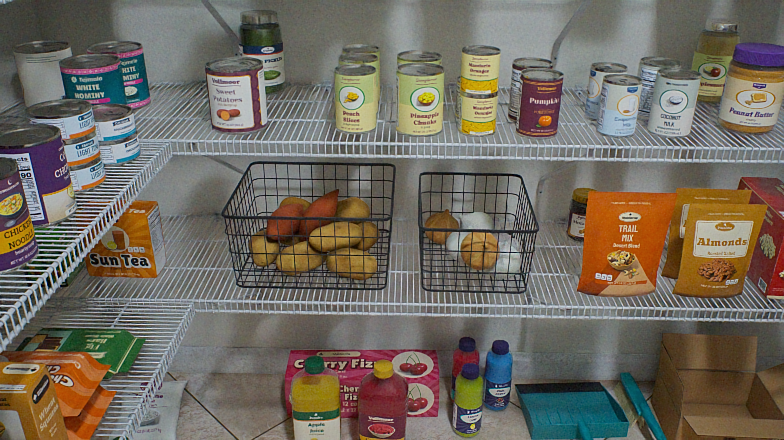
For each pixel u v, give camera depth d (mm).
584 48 1558
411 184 1713
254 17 1421
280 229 1474
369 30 1549
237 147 1678
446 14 1531
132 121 1124
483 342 1919
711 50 1418
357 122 1261
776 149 1230
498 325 1893
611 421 1799
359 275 1426
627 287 1397
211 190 1730
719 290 1394
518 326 1893
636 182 1700
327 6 1528
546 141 1657
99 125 1084
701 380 1828
